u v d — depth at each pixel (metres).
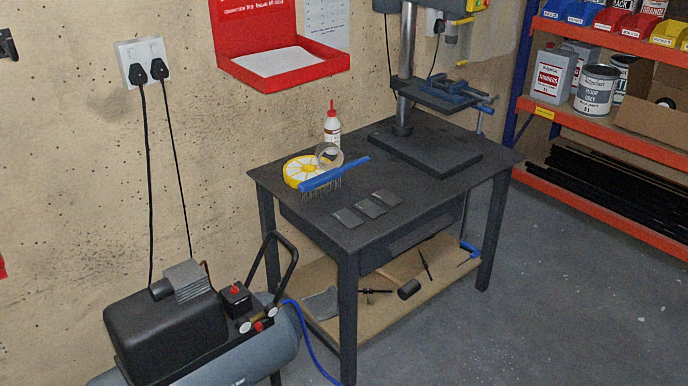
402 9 1.807
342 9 1.901
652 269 2.493
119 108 1.528
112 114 1.522
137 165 1.645
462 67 2.525
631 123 2.405
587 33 2.387
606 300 2.323
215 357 1.616
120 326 1.415
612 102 2.723
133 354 1.387
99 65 1.439
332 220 1.644
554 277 2.454
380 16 2.038
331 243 1.729
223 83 1.718
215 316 1.524
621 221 2.591
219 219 1.956
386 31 2.039
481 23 2.303
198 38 1.593
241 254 2.108
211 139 1.782
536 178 2.920
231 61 1.580
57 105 1.412
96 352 1.851
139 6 1.440
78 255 1.645
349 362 1.863
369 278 2.201
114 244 1.712
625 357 2.057
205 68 1.652
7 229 1.466
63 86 1.401
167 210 1.790
